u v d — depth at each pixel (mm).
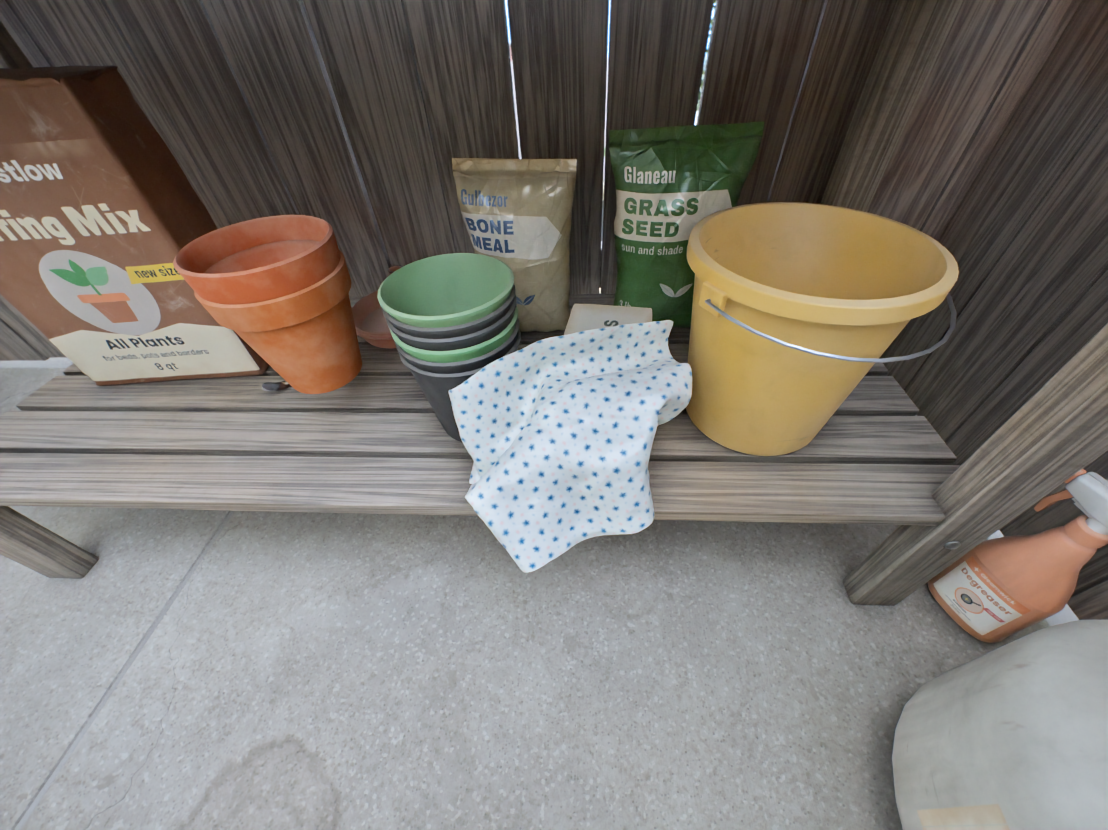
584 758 530
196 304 616
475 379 452
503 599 673
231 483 554
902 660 591
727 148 575
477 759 534
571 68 659
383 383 685
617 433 422
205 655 632
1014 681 346
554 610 658
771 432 508
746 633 623
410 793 513
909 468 527
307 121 726
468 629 643
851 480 518
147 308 614
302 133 739
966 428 752
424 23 631
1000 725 335
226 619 668
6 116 456
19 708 594
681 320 743
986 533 488
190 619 671
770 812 489
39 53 679
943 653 595
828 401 468
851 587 647
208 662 625
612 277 903
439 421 619
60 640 656
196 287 432
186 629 660
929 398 831
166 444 609
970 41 616
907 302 356
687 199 597
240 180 800
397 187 797
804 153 724
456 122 718
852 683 574
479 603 670
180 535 779
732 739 537
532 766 527
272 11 629
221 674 613
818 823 481
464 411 462
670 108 690
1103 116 558
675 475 534
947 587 618
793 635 619
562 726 554
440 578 701
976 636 599
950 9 538
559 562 712
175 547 762
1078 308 583
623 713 561
